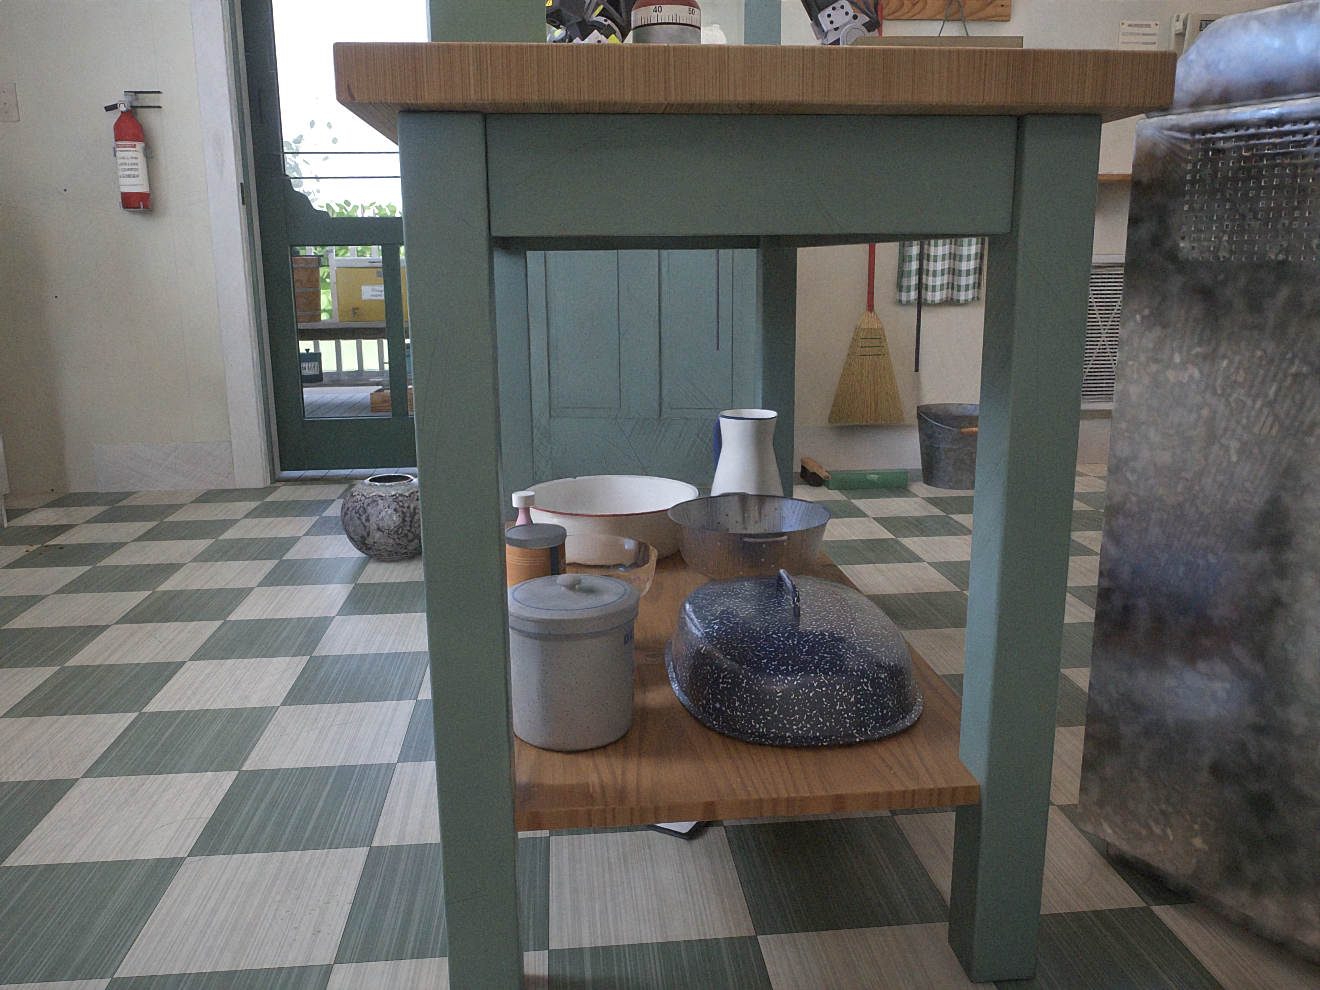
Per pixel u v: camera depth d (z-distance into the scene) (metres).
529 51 0.794
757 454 1.871
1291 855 1.057
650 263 3.276
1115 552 1.191
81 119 3.199
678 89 0.811
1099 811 1.252
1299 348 0.992
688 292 3.288
